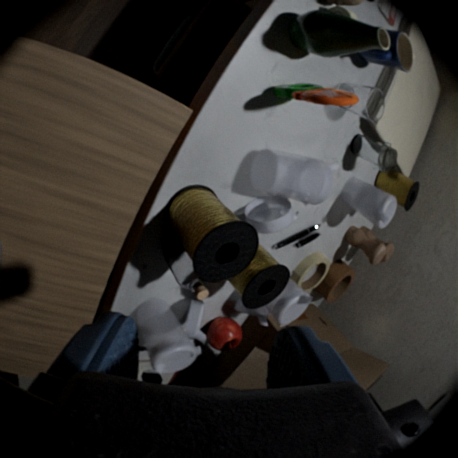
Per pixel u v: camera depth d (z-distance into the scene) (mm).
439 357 424
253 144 352
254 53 275
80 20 566
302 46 270
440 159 529
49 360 337
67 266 280
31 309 278
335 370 60
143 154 262
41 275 266
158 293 413
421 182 579
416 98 431
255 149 358
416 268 557
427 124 515
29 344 301
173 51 547
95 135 225
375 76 384
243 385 458
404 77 374
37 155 201
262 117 334
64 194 238
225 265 299
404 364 503
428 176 561
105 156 242
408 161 539
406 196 484
